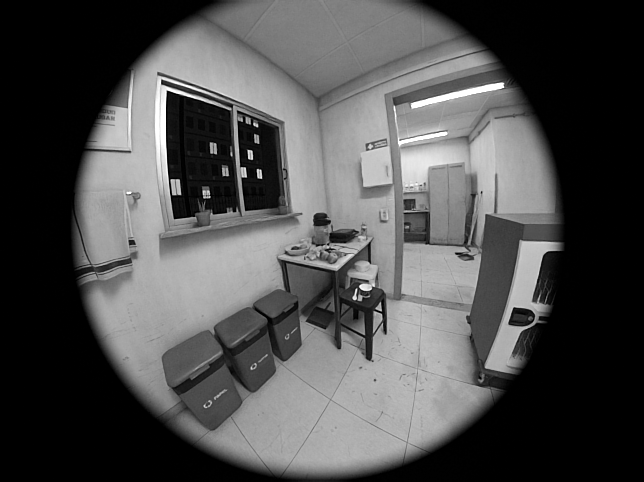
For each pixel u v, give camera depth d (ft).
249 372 2.405
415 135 9.557
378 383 2.517
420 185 11.576
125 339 1.512
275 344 3.204
